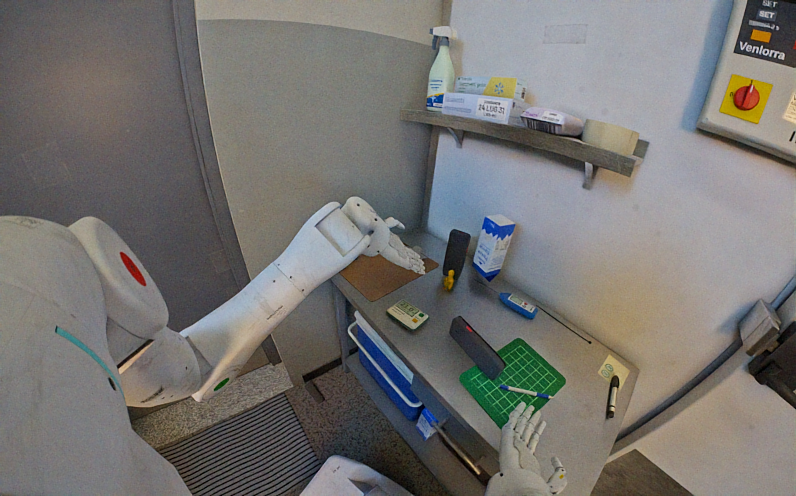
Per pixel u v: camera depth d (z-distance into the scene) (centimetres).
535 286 79.8
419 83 82.4
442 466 83.3
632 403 58.1
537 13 48.4
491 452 42.8
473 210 92.0
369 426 110.2
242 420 104.9
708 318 38.8
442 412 59.9
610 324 61.0
